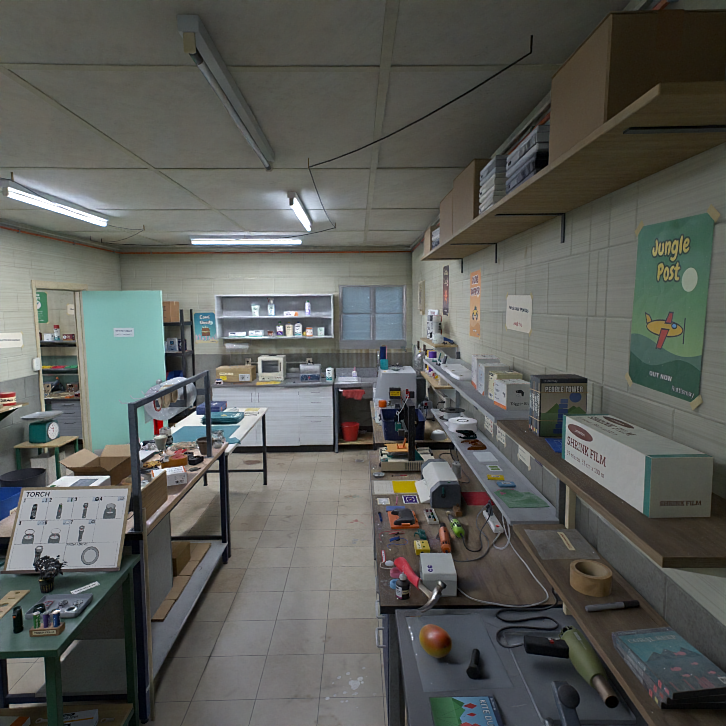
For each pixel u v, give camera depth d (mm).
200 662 2691
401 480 3047
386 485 2966
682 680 974
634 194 1347
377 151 2538
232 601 3229
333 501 4828
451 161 2751
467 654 1547
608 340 1488
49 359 6814
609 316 1482
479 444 2721
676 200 1174
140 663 2282
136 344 5852
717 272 1043
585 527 1654
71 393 6524
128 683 2188
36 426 4641
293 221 4673
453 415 3291
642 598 1310
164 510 2448
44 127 2212
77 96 1886
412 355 6793
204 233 5421
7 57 1600
